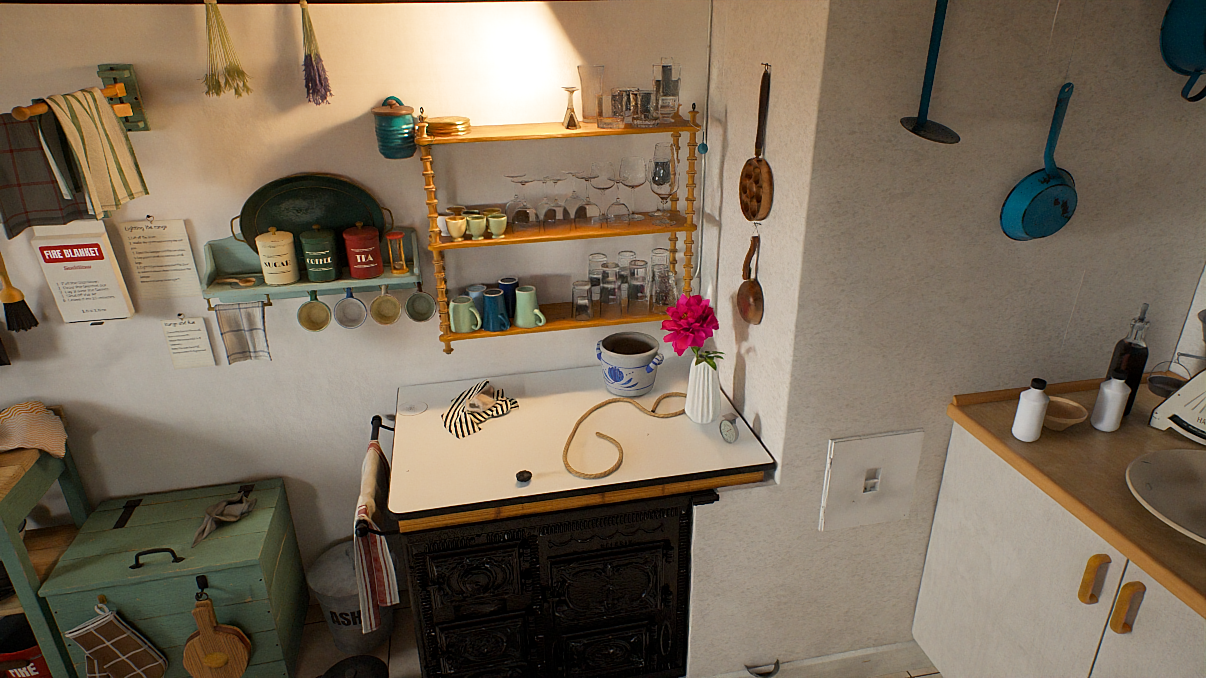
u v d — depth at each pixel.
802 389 1.776
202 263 2.014
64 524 2.238
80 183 1.636
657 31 2.003
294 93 1.892
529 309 2.076
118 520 2.126
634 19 1.979
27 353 2.021
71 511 2.168
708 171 2.156
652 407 2.105
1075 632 1.583
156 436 2.183
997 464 1.755
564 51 1.976
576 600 1.902
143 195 1.920
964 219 1.675
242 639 2.034
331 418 2.270
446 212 2.019
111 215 1.916
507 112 2.009
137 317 2.037
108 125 1.699
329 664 2.307
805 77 1.531
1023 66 1.555
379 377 2.247
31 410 2.015
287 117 1.911
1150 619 1.405
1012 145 1.623
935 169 1.610
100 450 2.168
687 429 2.013
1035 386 1.666
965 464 1.868
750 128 1.832
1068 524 1.567
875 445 1.871
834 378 1.781
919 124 1.526
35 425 1.999
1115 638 1.486
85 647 1.958
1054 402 1.797
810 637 2.134
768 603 2.047
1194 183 1.757
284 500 2.289
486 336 2.062
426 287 2.162
